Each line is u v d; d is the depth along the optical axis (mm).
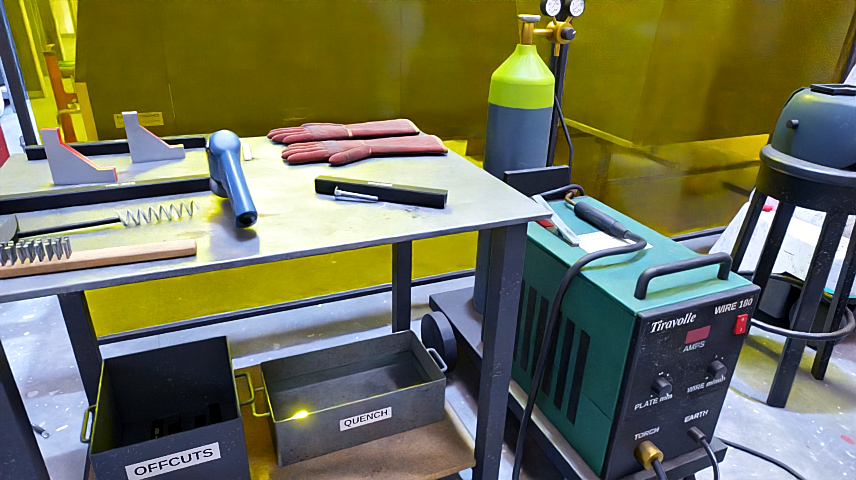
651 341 1038
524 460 1490
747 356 1949
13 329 1950
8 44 1273
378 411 1266
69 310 1265
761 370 1879
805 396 1765
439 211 946
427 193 953
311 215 912
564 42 1489
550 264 1247
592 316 1135
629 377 1060
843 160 1455
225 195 964
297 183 1050
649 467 1154
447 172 1141
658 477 1135
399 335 1480
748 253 2180
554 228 1309
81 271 719
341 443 1260
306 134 1284
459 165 1187
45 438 1505
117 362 1239
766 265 1898
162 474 1055
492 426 1181
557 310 1184
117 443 1219
